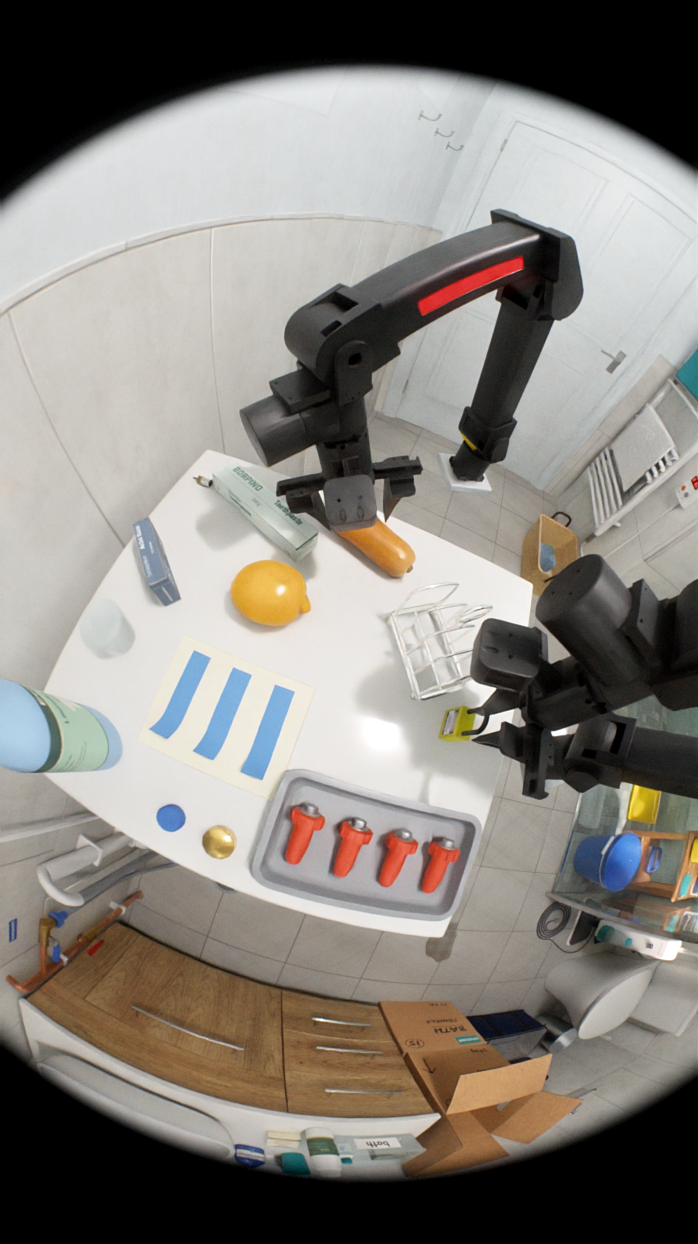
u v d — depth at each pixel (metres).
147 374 0.309
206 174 0.105
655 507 1.031
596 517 1.346
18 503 0.218
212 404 0.488
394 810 0.352
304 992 0.758
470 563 0.506
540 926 1.008
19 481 0.207
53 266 0.081
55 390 0.192
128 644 0.354
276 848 0.311
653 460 0.973
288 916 0.892
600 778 0.280
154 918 0.760
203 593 0.399
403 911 0.288
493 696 0.335
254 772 0.322
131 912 0.741
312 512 0.398
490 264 0.158
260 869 0.280
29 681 0.310
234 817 0.316
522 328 0.256
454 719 0.375
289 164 0.160
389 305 0.177
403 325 0.200
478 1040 0.515
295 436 0.258
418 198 0.514
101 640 0.346
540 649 0.317
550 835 1.185
